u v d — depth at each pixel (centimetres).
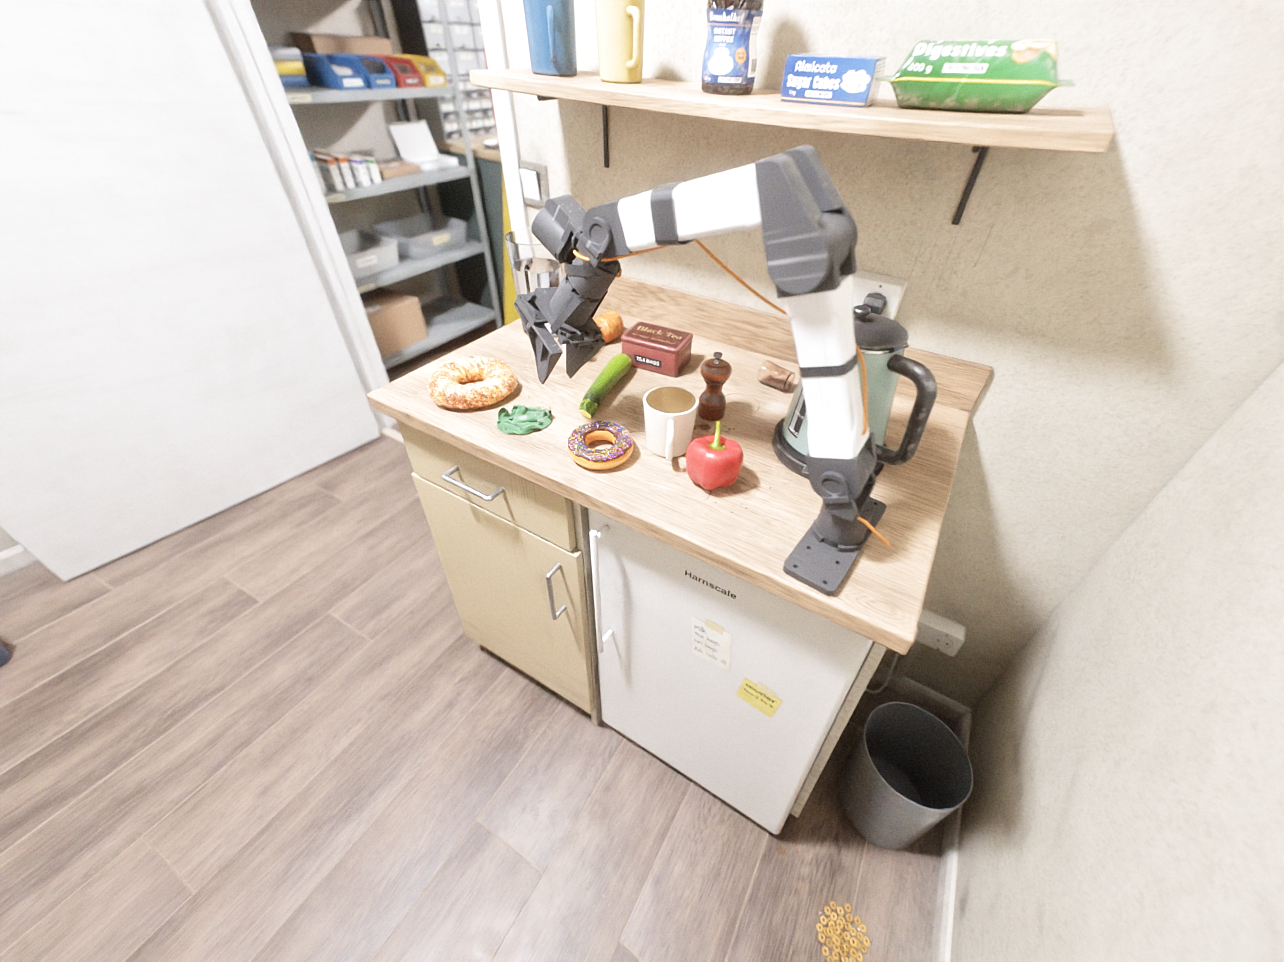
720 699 99.4
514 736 136.2
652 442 84.6
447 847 118.5
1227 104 68.3
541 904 111.7
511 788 127.3
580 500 80.1
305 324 189.1
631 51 85.3
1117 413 89.4
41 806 125.1
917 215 88.2
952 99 68.8
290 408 196.1
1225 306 77.1
